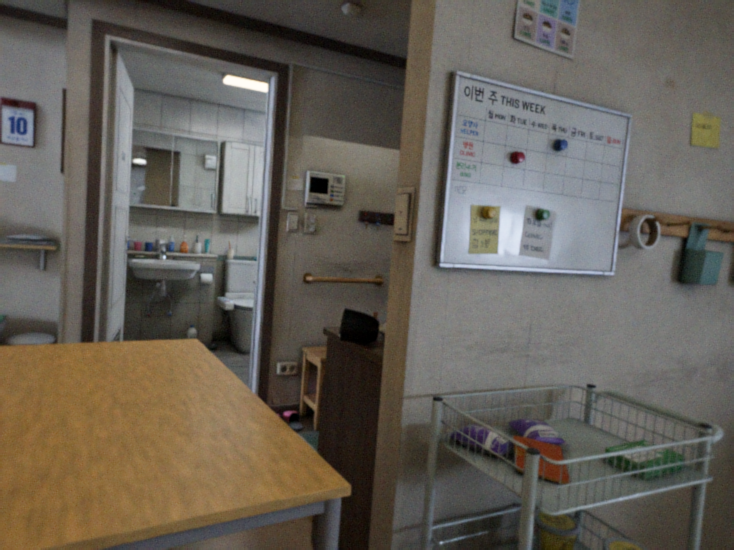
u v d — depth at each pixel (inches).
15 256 125.13
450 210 44.67
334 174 126.35
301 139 123.13
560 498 35.08
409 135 45.59
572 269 51.89
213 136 196.05
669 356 60.87
